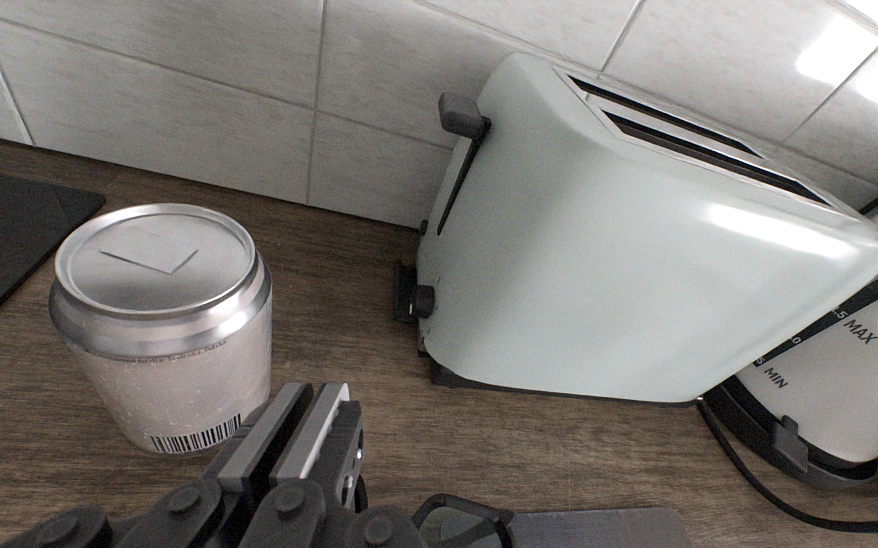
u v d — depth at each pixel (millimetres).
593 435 270
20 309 204
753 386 313
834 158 351
